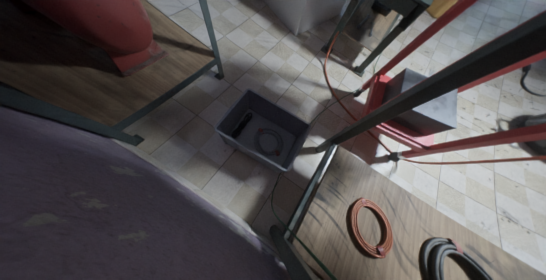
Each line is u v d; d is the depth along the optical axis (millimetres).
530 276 639
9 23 612
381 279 521
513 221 974
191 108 794
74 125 481
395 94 732
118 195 269
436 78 335
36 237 156
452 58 1482
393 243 570
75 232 174
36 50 598
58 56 604
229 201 682
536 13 1907
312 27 1247
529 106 1385
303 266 320
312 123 930
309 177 804
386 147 974
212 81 878
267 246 564
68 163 288
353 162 654
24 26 618
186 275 198
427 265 558
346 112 1023
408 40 1468
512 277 624
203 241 293
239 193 702
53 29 634
